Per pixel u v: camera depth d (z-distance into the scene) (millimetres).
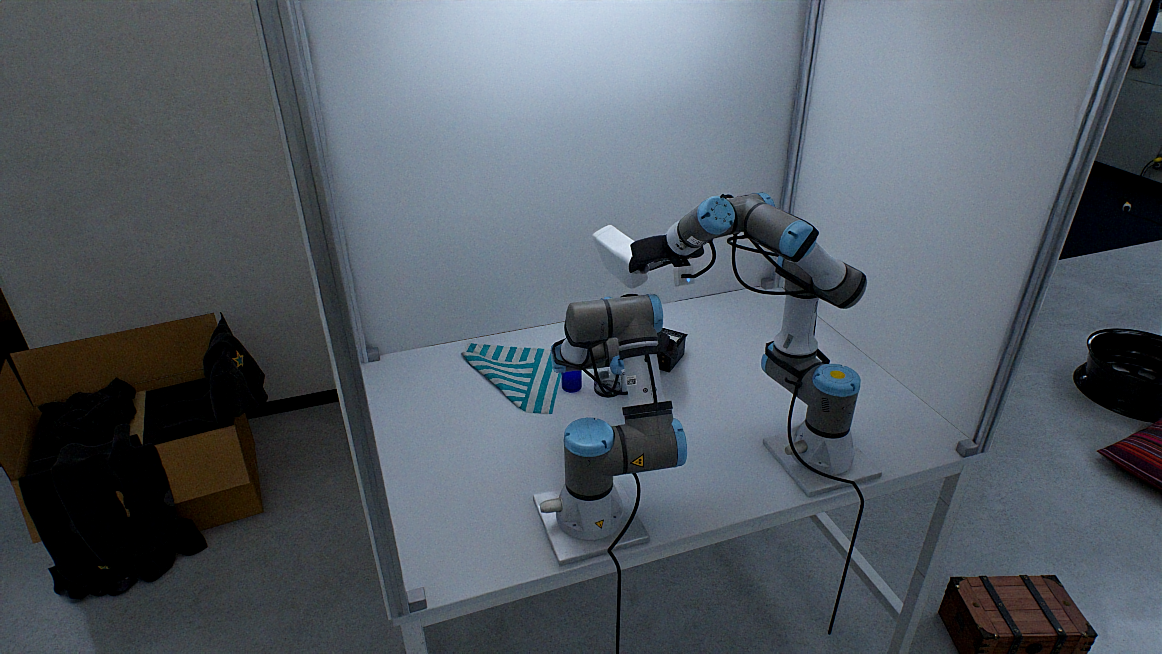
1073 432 2854
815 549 2358
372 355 1883
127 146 2349
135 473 2198
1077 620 1950
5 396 2221
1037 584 2051
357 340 1854
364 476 1062
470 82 1659
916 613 1848
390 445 1608
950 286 1591
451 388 1790
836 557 2330
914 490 2586
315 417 2966
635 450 1296
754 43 1842
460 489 1489
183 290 2629
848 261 1908
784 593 2212
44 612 2171
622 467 1299
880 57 1670
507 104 1711
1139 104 4985
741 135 1959
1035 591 2027
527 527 1399
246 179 2516
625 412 1336
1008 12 1343
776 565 2304
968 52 1441
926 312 1673
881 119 1702
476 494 1476
